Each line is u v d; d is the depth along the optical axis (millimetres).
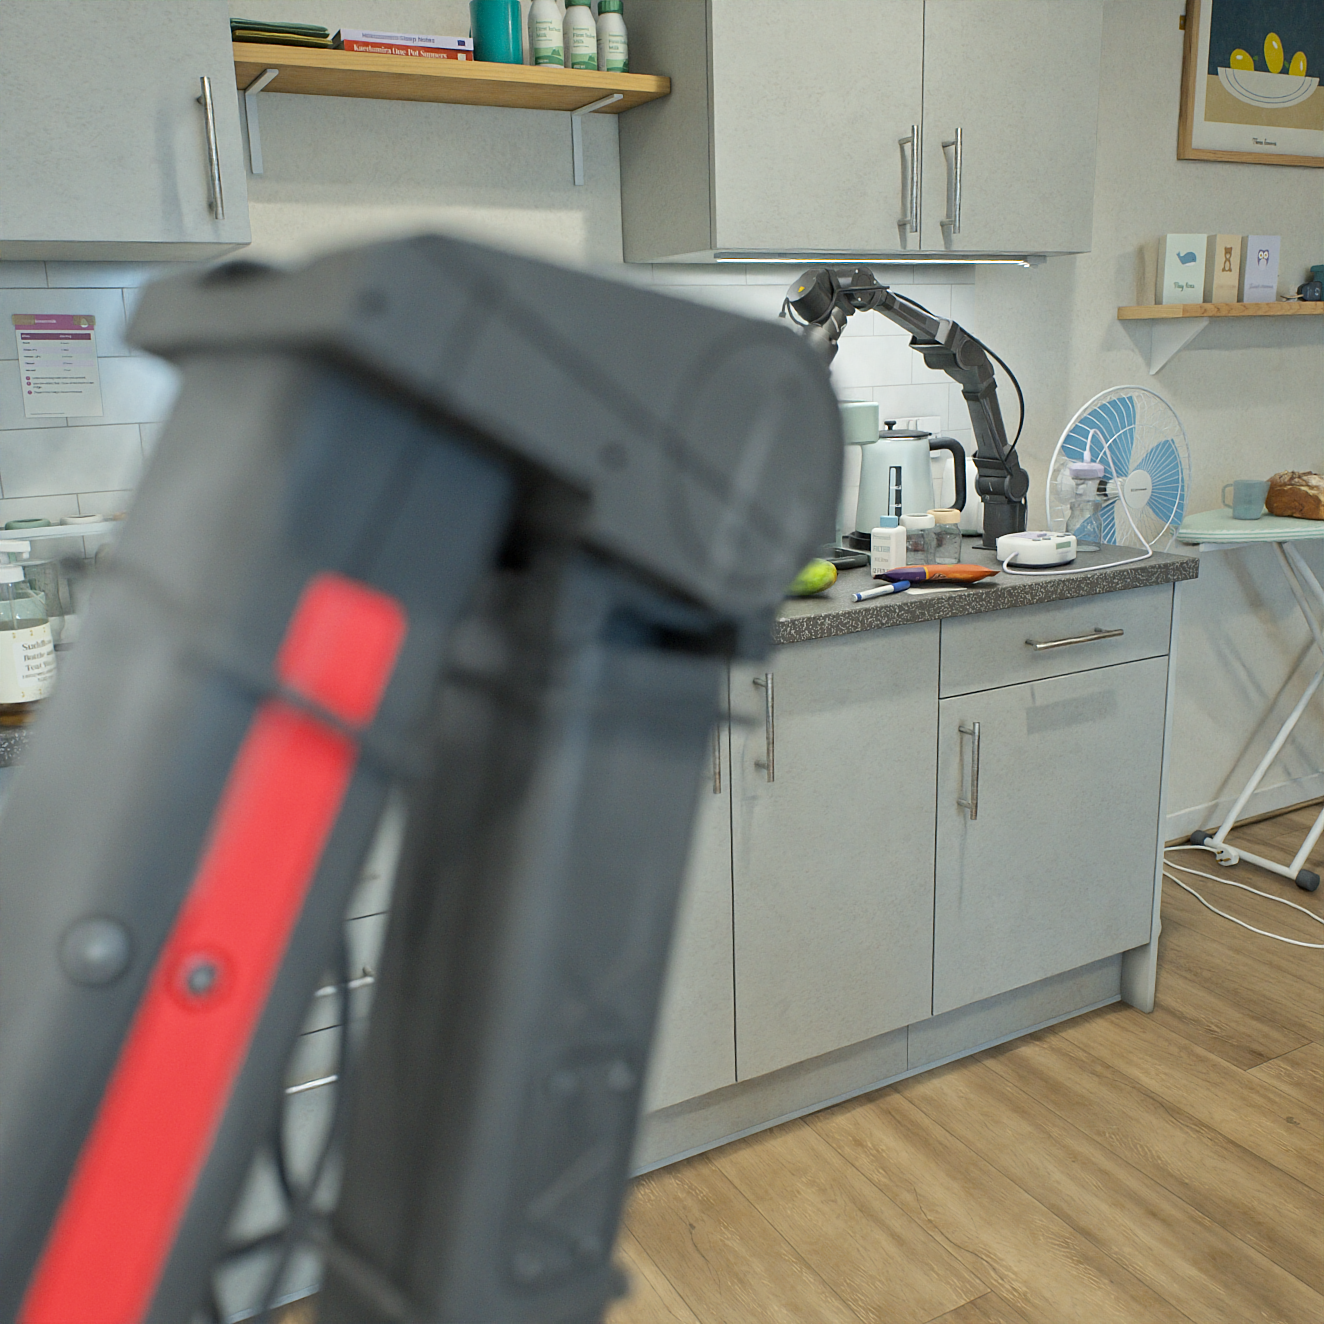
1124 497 2595
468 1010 250
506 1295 253
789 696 1941
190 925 196
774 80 2002
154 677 192
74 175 1573
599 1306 271
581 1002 255
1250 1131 2128
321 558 201
